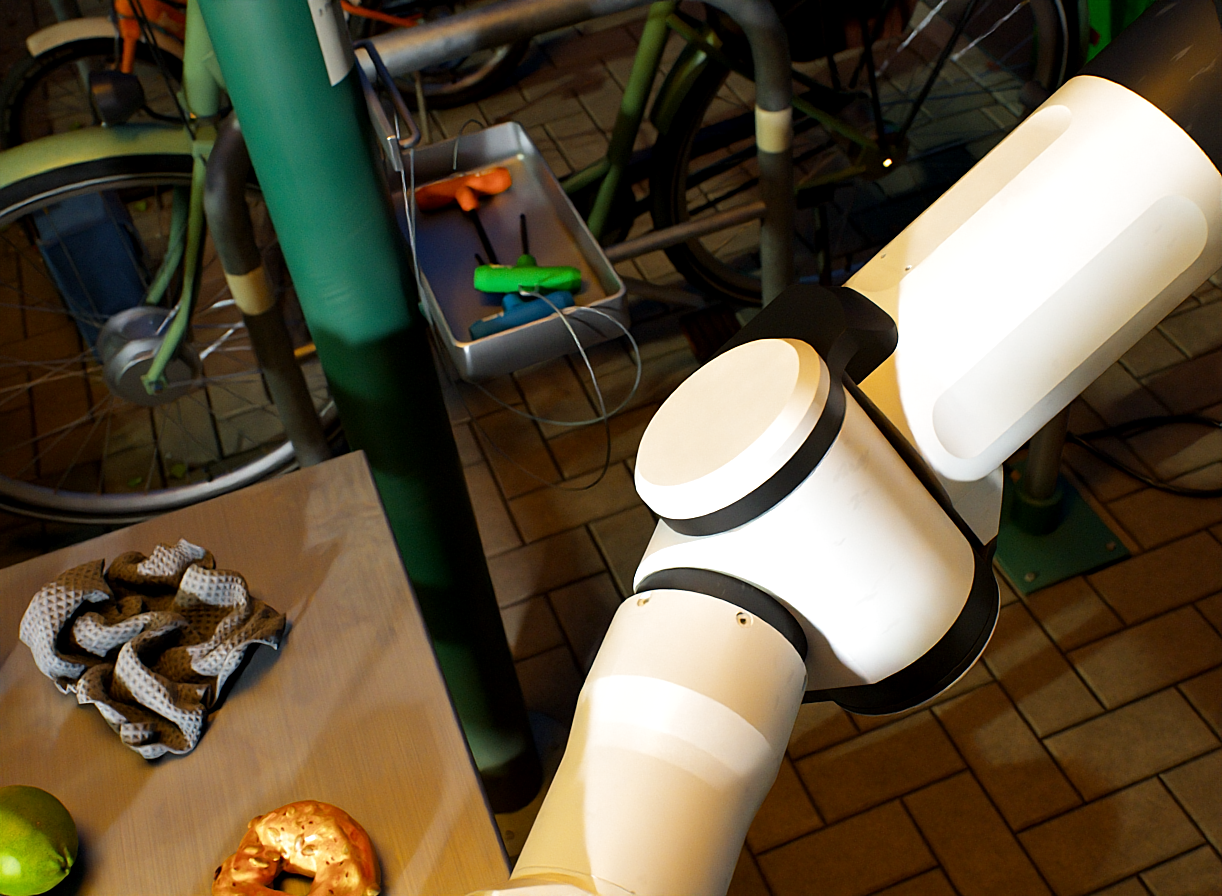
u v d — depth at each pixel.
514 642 1.933
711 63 1.868
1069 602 1.877
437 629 1.462
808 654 0.485
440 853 0.758
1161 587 1.878
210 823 0.787
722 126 2.056
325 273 1.123
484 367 1.108
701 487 0.443
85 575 0.870
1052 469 1.874
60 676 0.846
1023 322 0.475
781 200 1.893
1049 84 2.162
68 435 2.351
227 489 2.164
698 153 2.068
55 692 0.867
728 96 2.892
